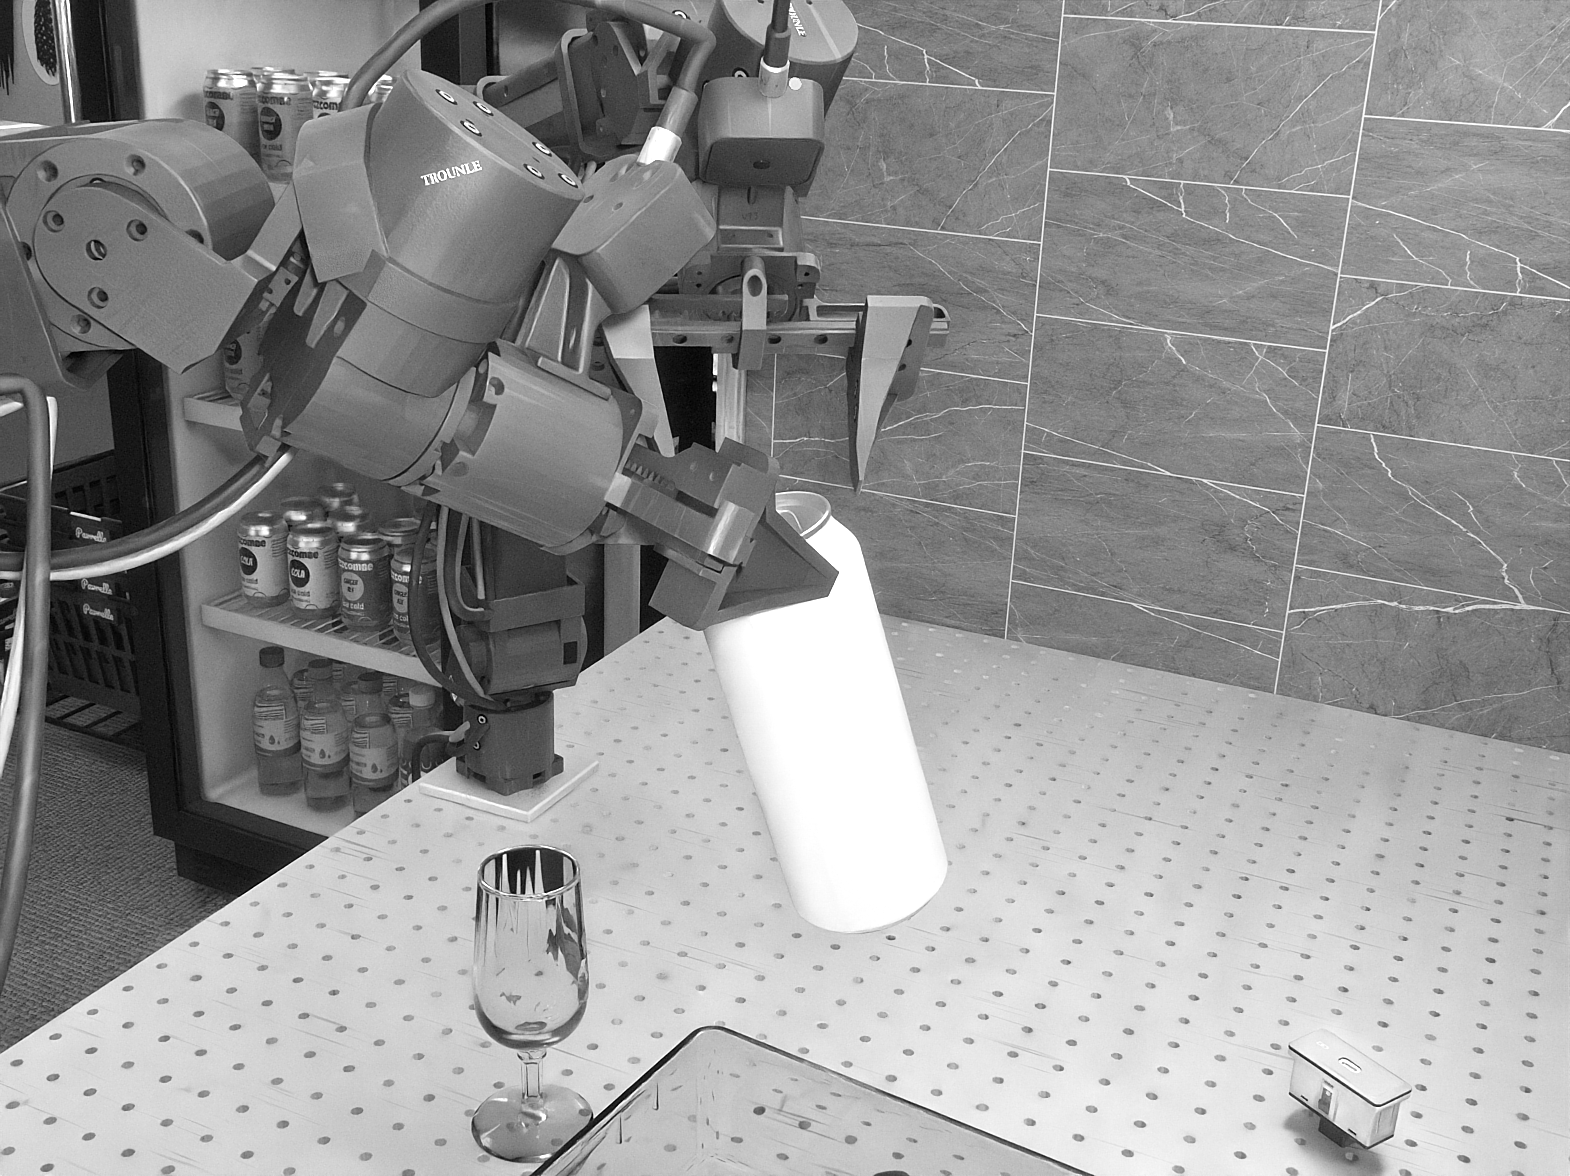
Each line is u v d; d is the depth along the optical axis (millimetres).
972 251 1365
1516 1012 958
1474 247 1206
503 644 1077
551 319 551
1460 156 1192
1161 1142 840
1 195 476
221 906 2404
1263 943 1017
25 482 2724
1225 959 998
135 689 2686
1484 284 1210
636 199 541
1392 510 1285
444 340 492
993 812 1159
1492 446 1241
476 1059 880
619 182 556
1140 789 1200
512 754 1132
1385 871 1104
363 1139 818
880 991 953
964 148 1342
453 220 474
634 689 1327
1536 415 1222
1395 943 1022
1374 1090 818
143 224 478
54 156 472
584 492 547
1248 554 1343
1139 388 1340
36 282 484
